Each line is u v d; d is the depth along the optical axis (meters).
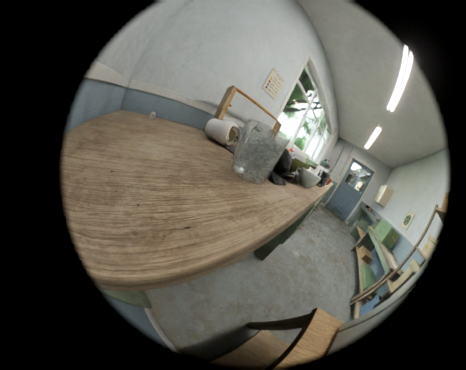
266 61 0.543
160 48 0.179
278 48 0.511
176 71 0.310
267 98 0.735
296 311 0.432
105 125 0.085
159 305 0.180
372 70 0.490
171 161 0.140
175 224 0.067
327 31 0.414
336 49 0.603
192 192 0.111
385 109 0.819
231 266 0.739
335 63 0.844
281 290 0.638
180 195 0.097
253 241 0.091
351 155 3.048
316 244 1.445
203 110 0.513
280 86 0.732
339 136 3.285
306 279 0.795
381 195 1.741
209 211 0.100
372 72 0.516
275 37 0.436
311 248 1.320
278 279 0.748
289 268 0.905
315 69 0.860
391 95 0.514
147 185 0.079
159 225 0.058
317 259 1.128
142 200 0.063
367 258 0.967
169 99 0.370
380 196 1.776
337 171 3.371
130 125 0.157
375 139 1.725
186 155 0.184
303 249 1.256
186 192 0.105
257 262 0.874
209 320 0.254
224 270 0.678
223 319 0.294
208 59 0.363
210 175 0.165
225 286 0.550
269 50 0.495
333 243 1.609
